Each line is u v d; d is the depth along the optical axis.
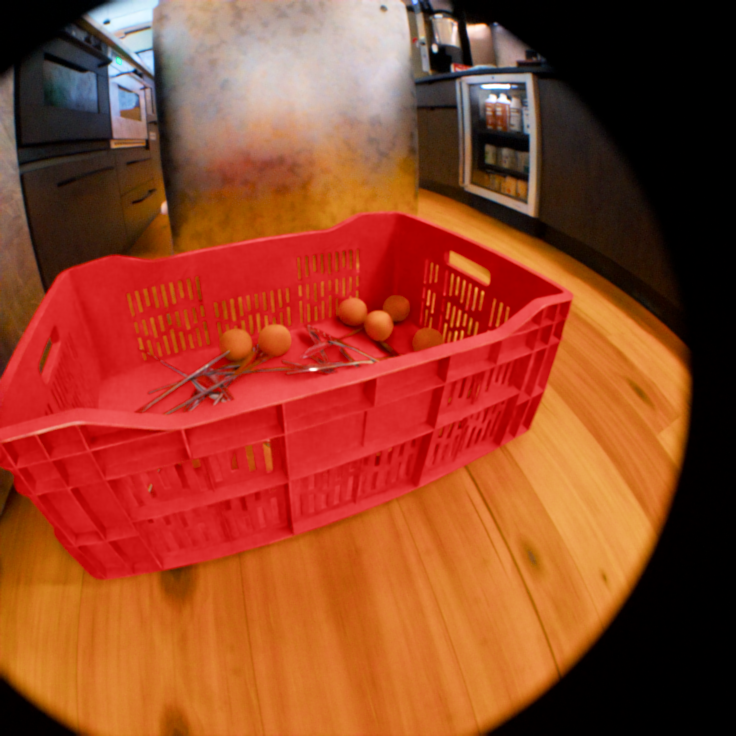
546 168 1.079
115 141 0.958
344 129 0.831
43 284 0.558
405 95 0.789
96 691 0.213
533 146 1.083
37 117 0.434
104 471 0.246
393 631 0.271
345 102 0.784
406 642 0.259
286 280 0.632
